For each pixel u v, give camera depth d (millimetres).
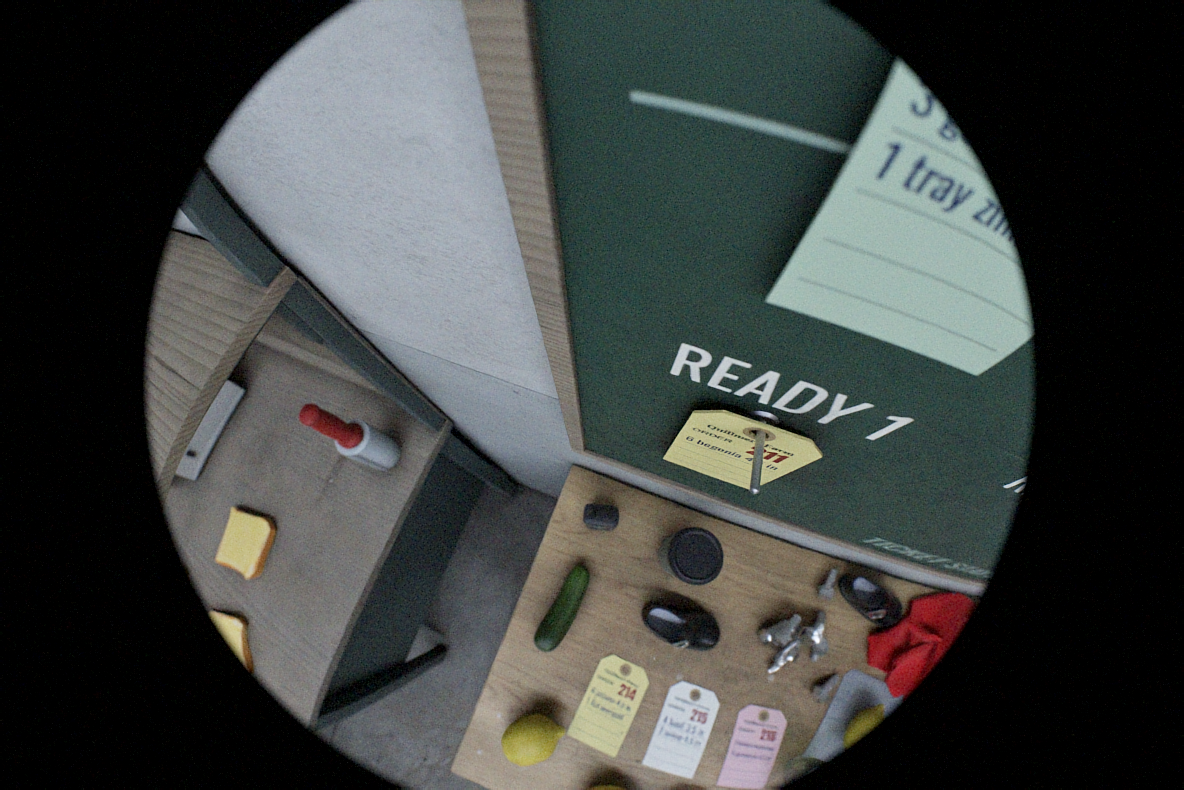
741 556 687
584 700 596
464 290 301
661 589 669
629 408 328
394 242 274
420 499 923
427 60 139
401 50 137
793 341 176
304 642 646
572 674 615
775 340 180
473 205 210
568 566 688
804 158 103
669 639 593
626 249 164
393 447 767
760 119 99
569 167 137
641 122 113
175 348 337
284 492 767
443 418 817
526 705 595
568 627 616
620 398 315
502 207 204
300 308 410
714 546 547
